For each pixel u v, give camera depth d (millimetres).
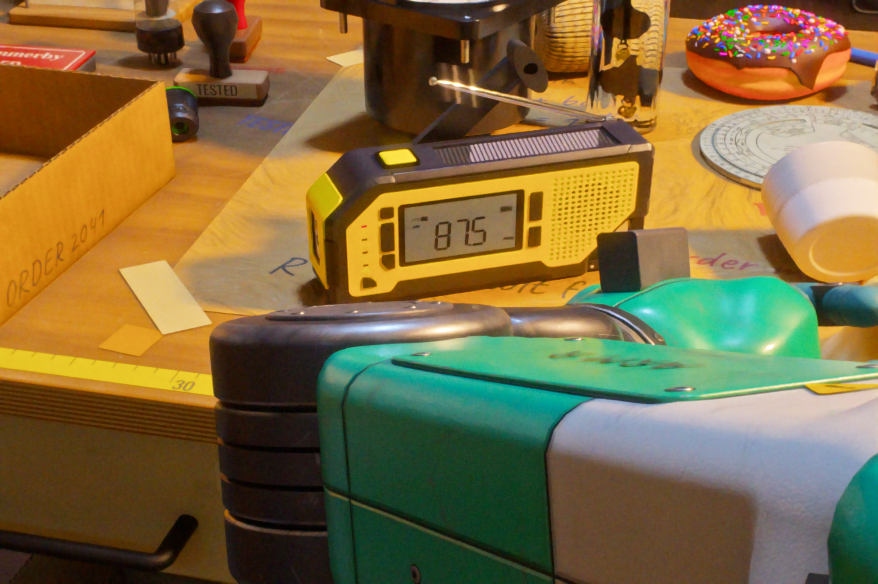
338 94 940
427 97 815
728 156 836
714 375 211
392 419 253
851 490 139
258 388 313
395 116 832
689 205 792
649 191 701
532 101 692
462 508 231
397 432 251
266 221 776
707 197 801
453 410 233
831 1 3149
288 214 783
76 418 644
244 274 723
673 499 176
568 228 698
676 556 176
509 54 684
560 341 282
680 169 835
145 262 736
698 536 172
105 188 750
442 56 798
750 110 902
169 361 651
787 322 420
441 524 239
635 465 184
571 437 199
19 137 843
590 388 208
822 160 708
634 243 427
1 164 837
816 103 925
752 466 163
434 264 687
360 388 268
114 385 634
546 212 688
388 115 836
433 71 804
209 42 900
